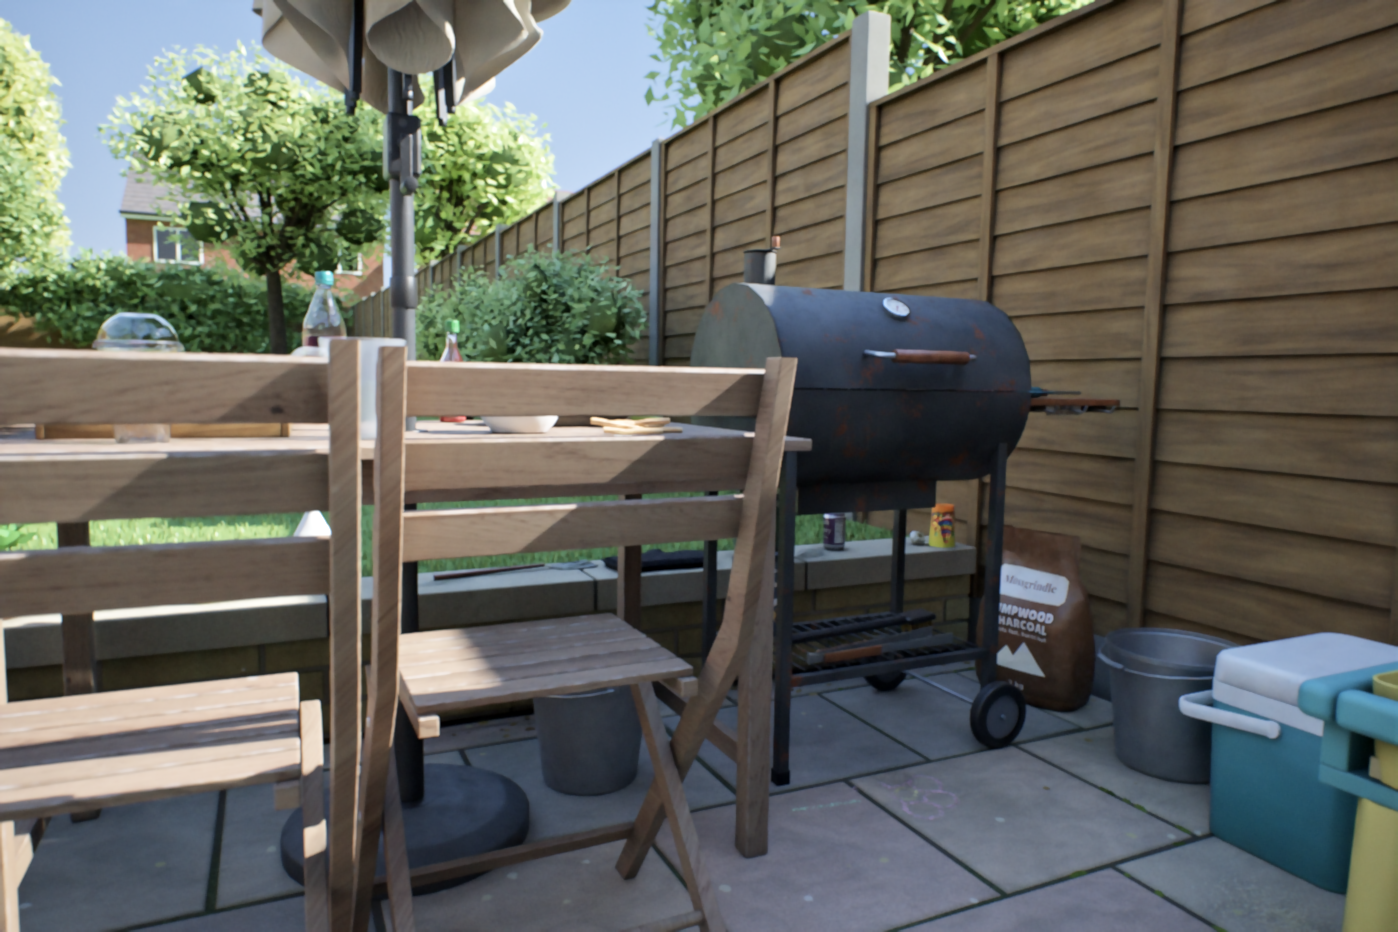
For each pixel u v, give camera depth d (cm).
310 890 94.4
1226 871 152.9
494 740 203.0
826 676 184.9
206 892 142.0
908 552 265.4
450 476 91.1
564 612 220.5
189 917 135.8
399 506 86.2
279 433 132.2
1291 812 151.7
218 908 138.0
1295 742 150.5
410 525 91.0
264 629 192.0
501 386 90.1
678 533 105.4
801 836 162.3
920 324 189.1
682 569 236.2
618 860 148.8
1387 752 103.1
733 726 213.3
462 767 175.3
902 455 190.0
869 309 186.5
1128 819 170.9
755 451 104.8
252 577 74.9
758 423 104.0
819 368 174.2
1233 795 160.9
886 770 191.5
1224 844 162.0
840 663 261.4
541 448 94.3
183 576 72.7
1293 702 150.6
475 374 88.6
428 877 128.8
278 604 193.5
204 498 71.3
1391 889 103.2
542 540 98.1
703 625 211.8
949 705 229.9
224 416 69.8
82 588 70.0
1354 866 106.8
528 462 94.2
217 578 73.8
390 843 107.6
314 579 77.0
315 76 149.6
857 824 167.2
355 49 141.6
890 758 196.6
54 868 147.8
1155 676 183.6
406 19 140.2
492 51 144.5
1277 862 154.2
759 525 105.5
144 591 71.9
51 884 143.2
